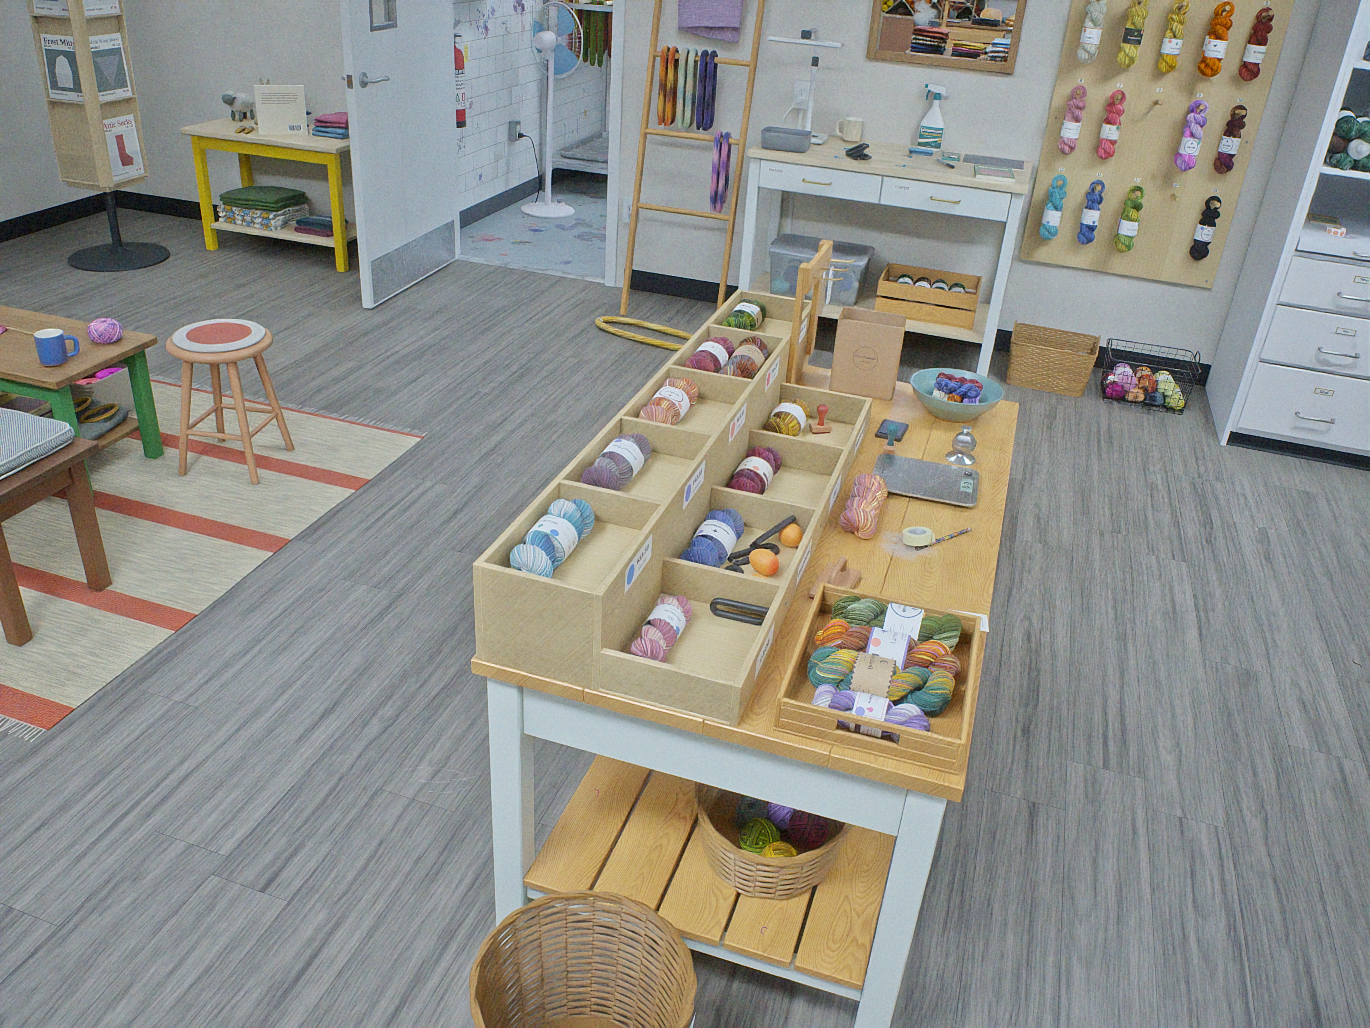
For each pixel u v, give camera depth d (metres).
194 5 5.522
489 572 1.604
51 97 4.963
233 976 1.932
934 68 4.578
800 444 2.287
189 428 3.480
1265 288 4.033
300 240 5.433
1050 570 3.344
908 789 1.561
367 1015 1.884
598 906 1.792
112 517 3.261
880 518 2.164
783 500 2.047
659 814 2.081
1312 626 3.156
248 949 1.984
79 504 2.791
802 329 2.673
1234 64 4.205
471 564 3.171
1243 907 2.214
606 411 4.163
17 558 3.037
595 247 6.078
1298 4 4.064
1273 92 4.222
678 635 1.726
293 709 2.571
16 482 2.559
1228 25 4.023
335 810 2.301
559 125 7.222
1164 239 4.575
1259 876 2.291
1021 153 4.621
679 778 2.170
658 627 1.720
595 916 1.804
